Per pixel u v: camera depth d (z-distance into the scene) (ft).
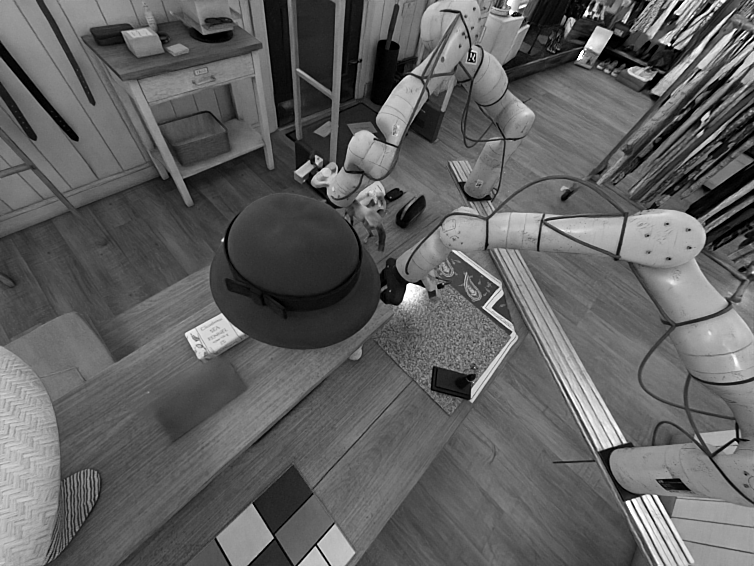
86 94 4.994
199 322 1.851
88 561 1.269
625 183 9.297
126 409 1.566
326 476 2.226
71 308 5.094
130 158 6.254
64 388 1.936
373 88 9.347
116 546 1.303
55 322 2.150
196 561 1.896
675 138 6.362
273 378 1.744
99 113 5.429
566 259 7.282
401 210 3.431
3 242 5.529
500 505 4.489
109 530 1.325
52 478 0.901
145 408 1.580
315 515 2.094
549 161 9.341
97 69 5.036
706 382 1.646
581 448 5.069
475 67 2.449
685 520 4.200
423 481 4.510
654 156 6.716
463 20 1.975
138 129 5.826
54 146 5.295
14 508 0.845
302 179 2.566
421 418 2.525
